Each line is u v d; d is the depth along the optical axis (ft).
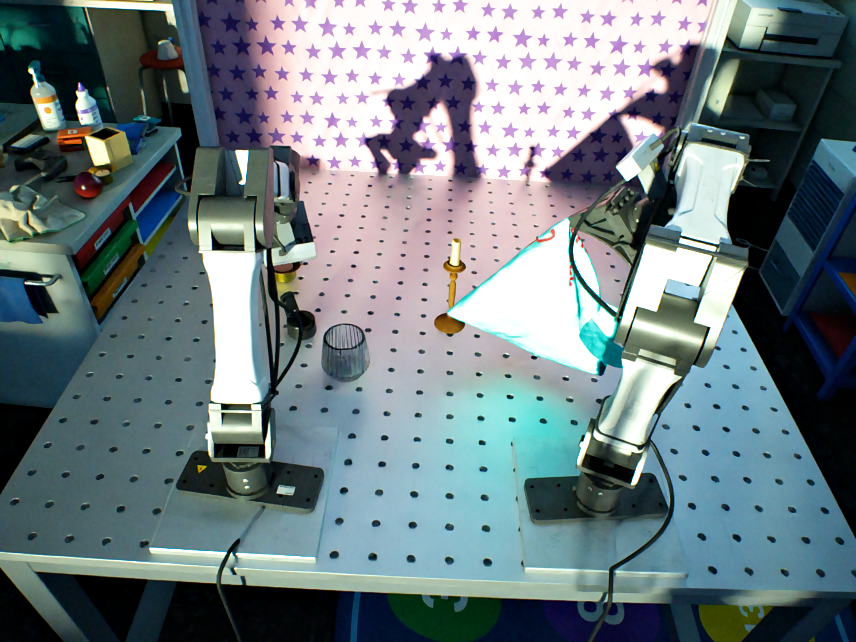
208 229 2.405
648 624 5.061
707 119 9.866
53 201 5.439
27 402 6.459
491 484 3.013
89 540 2.681
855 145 7.434
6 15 9.414
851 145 7.426
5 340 5.859
